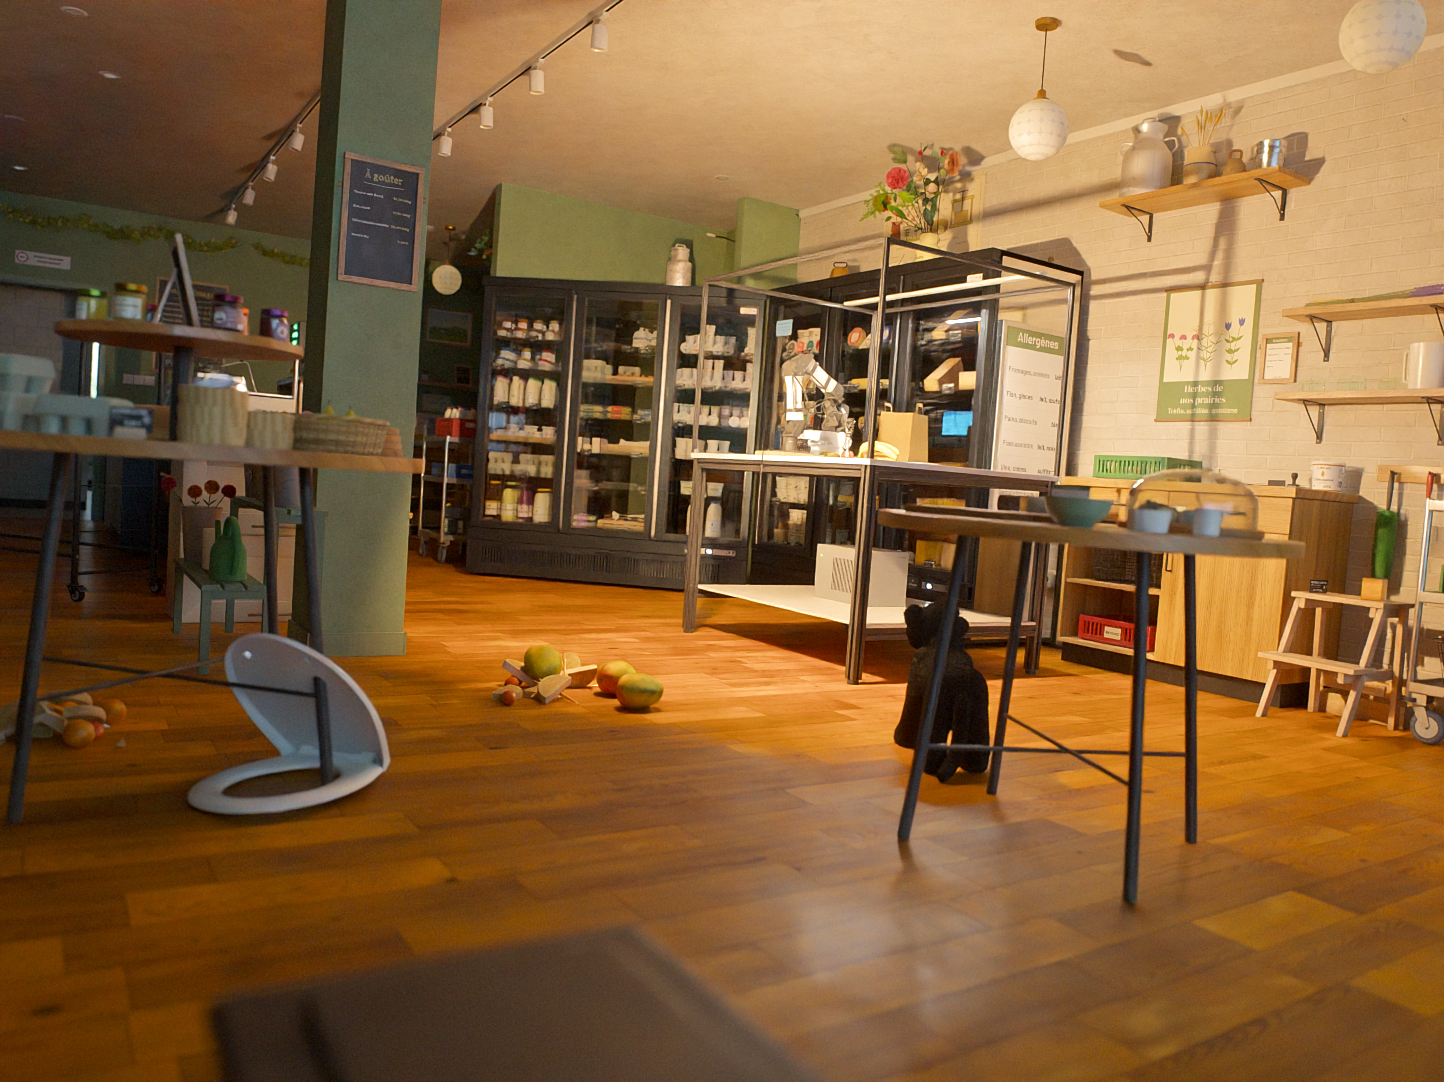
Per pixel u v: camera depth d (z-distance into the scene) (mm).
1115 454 5481
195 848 1965
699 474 5167
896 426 5100
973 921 1898
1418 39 3179
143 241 9394
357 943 1635
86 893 1727
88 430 1946
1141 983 1685
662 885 1968
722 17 4625
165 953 1546
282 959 1561
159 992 1433
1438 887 2219
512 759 2744
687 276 7112
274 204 8752
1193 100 5111
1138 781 2048
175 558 4149
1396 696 3937
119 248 9296
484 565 7118
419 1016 584
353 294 3868
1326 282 4575
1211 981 1706
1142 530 2067
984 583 5359
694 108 5813
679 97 5658
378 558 4003
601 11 4573
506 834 2180
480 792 2447
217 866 1889
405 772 2557
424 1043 556
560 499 7052
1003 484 4484
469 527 7115
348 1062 532
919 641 3224
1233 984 1699
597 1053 560
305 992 622
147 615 4545
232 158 7413
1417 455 4245
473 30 4943
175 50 5401
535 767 2687
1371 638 3826
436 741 2863
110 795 2216
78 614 4432
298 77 5709
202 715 2940
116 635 4028
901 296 5239
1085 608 5249
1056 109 4333
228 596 3492
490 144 6726
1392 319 4338
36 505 10418
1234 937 1893
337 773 2506
